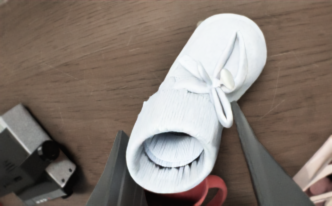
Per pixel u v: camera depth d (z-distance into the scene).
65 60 0.202
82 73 0.205
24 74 0.220
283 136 0.195
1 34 0.202
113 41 0.184
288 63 0.165
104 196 0.103
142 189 0.135
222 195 0.227
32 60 0.209
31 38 0.198
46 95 0.227
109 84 0.205
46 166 0.221
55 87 0.219
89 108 0.223
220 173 0.230
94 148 0.248
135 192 0.126
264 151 0.089
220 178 0.219
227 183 0.235
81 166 0.269
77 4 0.174
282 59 0.164
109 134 0.234
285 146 0.200
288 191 0.074
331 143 0.185
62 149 0.262
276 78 0.172
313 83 0.167
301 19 0.147
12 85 0.231
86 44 0.190
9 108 0.250
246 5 0.152
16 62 0.215
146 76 0.194
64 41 0.193
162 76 0.191
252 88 0.180
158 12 0.166
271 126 0.193
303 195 0.071
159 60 0.185
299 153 0.200
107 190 0.105
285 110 0.183
